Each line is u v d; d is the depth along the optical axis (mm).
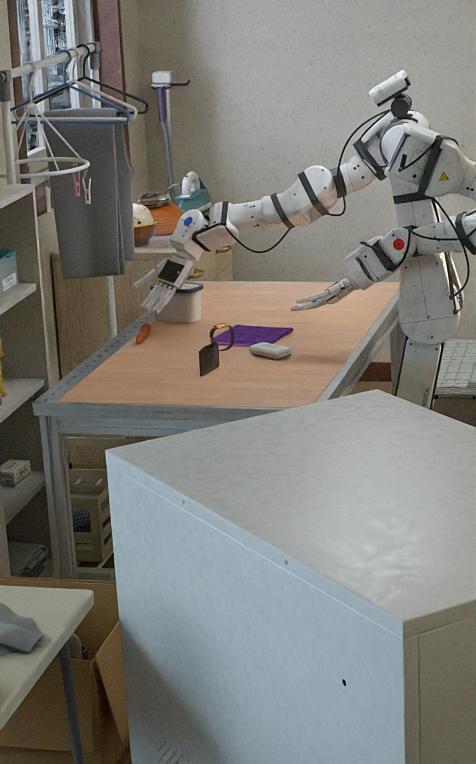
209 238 4617
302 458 3057
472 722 2462
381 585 2479
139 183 6689
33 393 4604
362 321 4694
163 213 5842
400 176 4072
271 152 6668
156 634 3116
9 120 4593
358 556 2593
